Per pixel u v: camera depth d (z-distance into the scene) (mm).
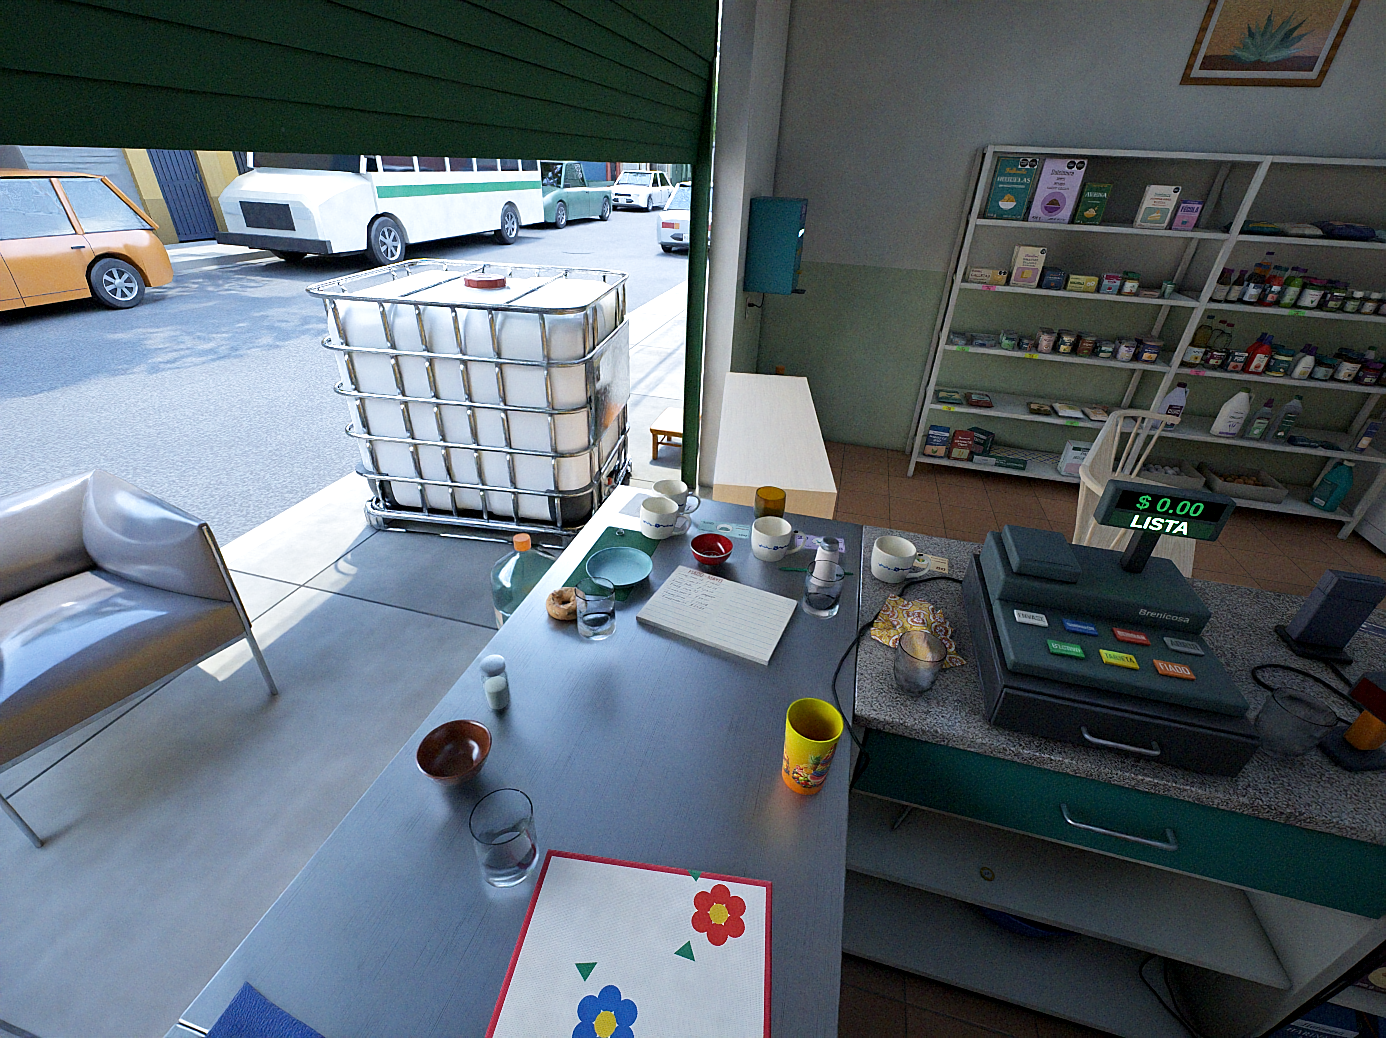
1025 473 3760
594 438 2875
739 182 2876
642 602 1270
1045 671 979
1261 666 1168
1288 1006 1137
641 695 1050
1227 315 3452
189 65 732
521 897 757
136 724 2055
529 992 672
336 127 952
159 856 1681
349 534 3111
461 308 2499
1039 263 3238
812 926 742
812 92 3448
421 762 866
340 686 2235
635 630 1194
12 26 581
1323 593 1174
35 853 1675
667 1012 661
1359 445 3268
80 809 1789
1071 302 3617
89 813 1780
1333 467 3443
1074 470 3710
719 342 3272
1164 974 1347
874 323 3958
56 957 1466
